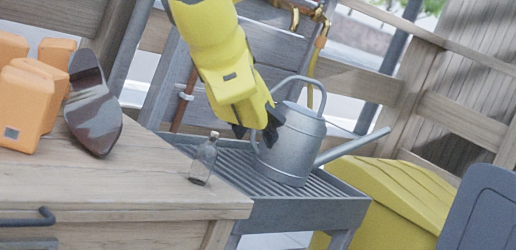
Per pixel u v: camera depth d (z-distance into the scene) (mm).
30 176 1058
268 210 1738
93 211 1078
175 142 1967
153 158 1387
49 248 1054
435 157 3718
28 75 1143
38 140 1139
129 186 1186
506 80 4009
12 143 1124
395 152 3132
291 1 2096
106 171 1212
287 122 1952
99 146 1252
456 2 3199
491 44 3660
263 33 2092
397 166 2620
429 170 2850
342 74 2640
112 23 1751
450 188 2740
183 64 1909
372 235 2378
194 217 1260
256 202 1687
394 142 3086
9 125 1115
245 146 2200
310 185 2081
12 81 1099
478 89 3769
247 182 1859
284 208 1787
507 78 4008
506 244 1602
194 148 1979
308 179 2169
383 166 2497
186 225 1303
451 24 3249
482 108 3915
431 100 3076
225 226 1364
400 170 2604
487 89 3859
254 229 1728
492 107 4016
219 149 2080
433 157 3700
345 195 2131
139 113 1906
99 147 1251
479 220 1660
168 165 1382
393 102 3007
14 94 1104
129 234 1202
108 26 1750
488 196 1641
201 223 1333
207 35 1017
